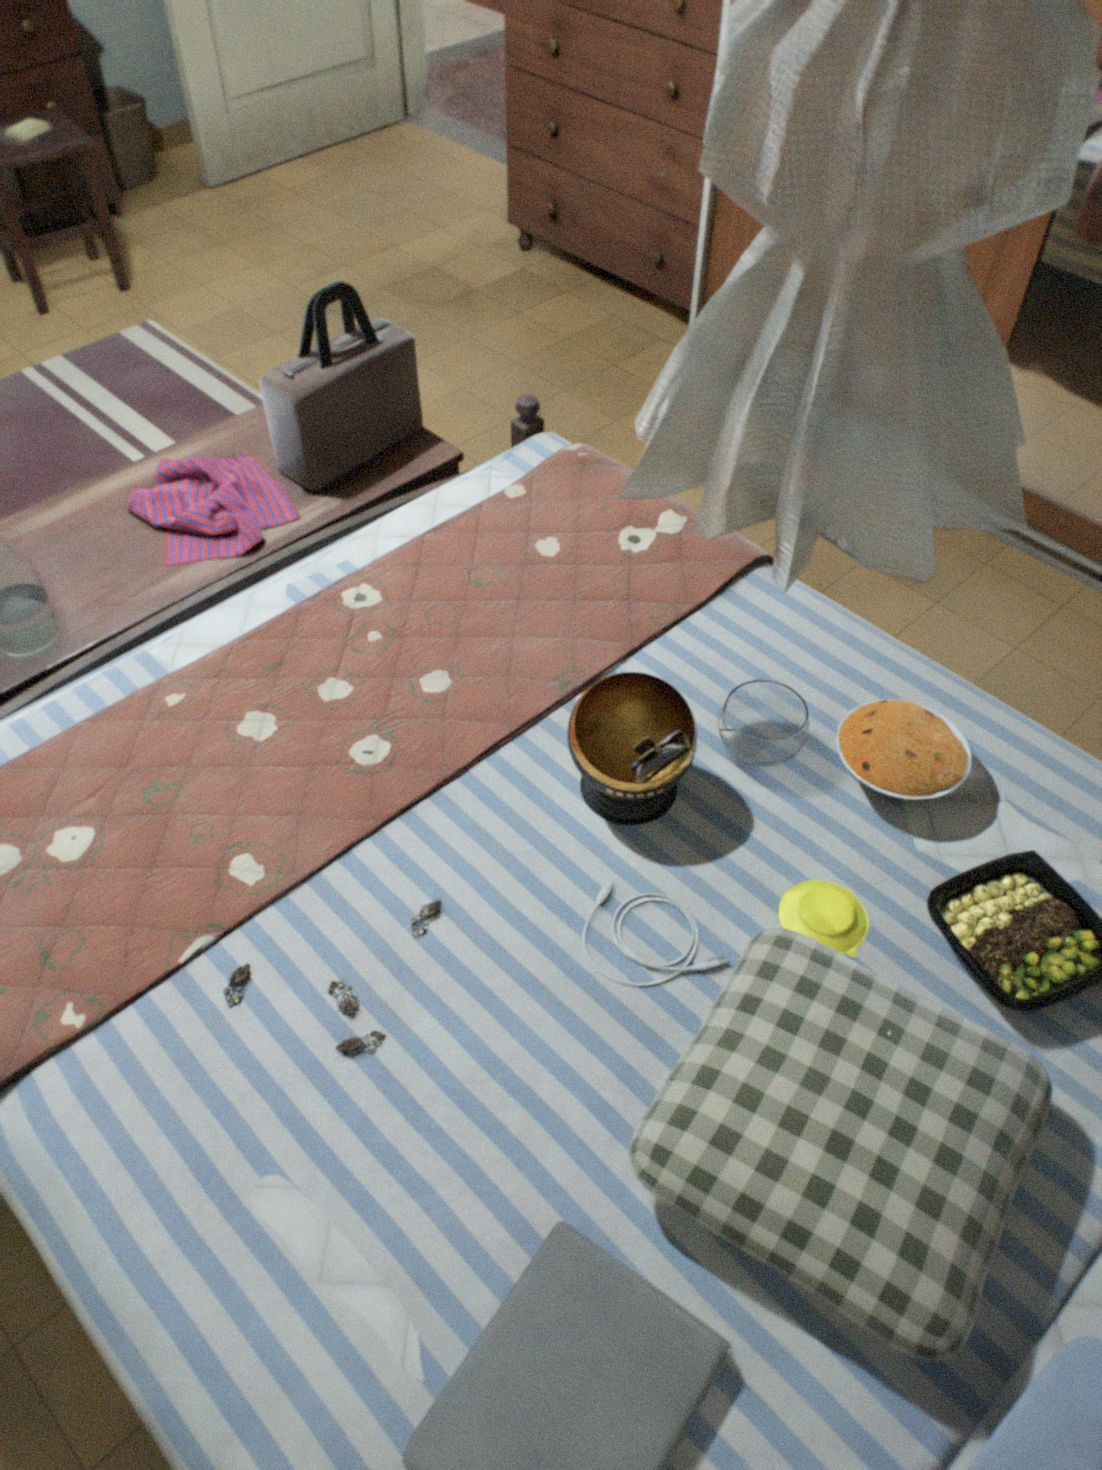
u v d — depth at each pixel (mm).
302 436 1967
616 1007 1330
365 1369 1075
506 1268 1136
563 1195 1185
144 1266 1124
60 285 3528
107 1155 1199
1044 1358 1085
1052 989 1326
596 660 1710
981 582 2604
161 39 4013
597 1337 1067
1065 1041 1303
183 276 3571
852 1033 1199
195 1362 1067
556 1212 1173
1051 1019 1322
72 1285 1132
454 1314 1108
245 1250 1145
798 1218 1084
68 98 3515
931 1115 1142
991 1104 1157
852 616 1776
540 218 3508
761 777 1565
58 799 1524
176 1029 1308
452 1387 1041
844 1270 1062
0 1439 1465
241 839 1481
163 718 1623
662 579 1830
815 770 1573
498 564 1856
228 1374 1060
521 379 3176
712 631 1761
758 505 683
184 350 3261
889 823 1512
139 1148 1209
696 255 3131
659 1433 1016
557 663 1704
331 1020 1317
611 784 1438
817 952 1281
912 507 675
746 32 545
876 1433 1042
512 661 1705
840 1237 1071
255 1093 1257
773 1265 1090
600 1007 1330
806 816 1520
